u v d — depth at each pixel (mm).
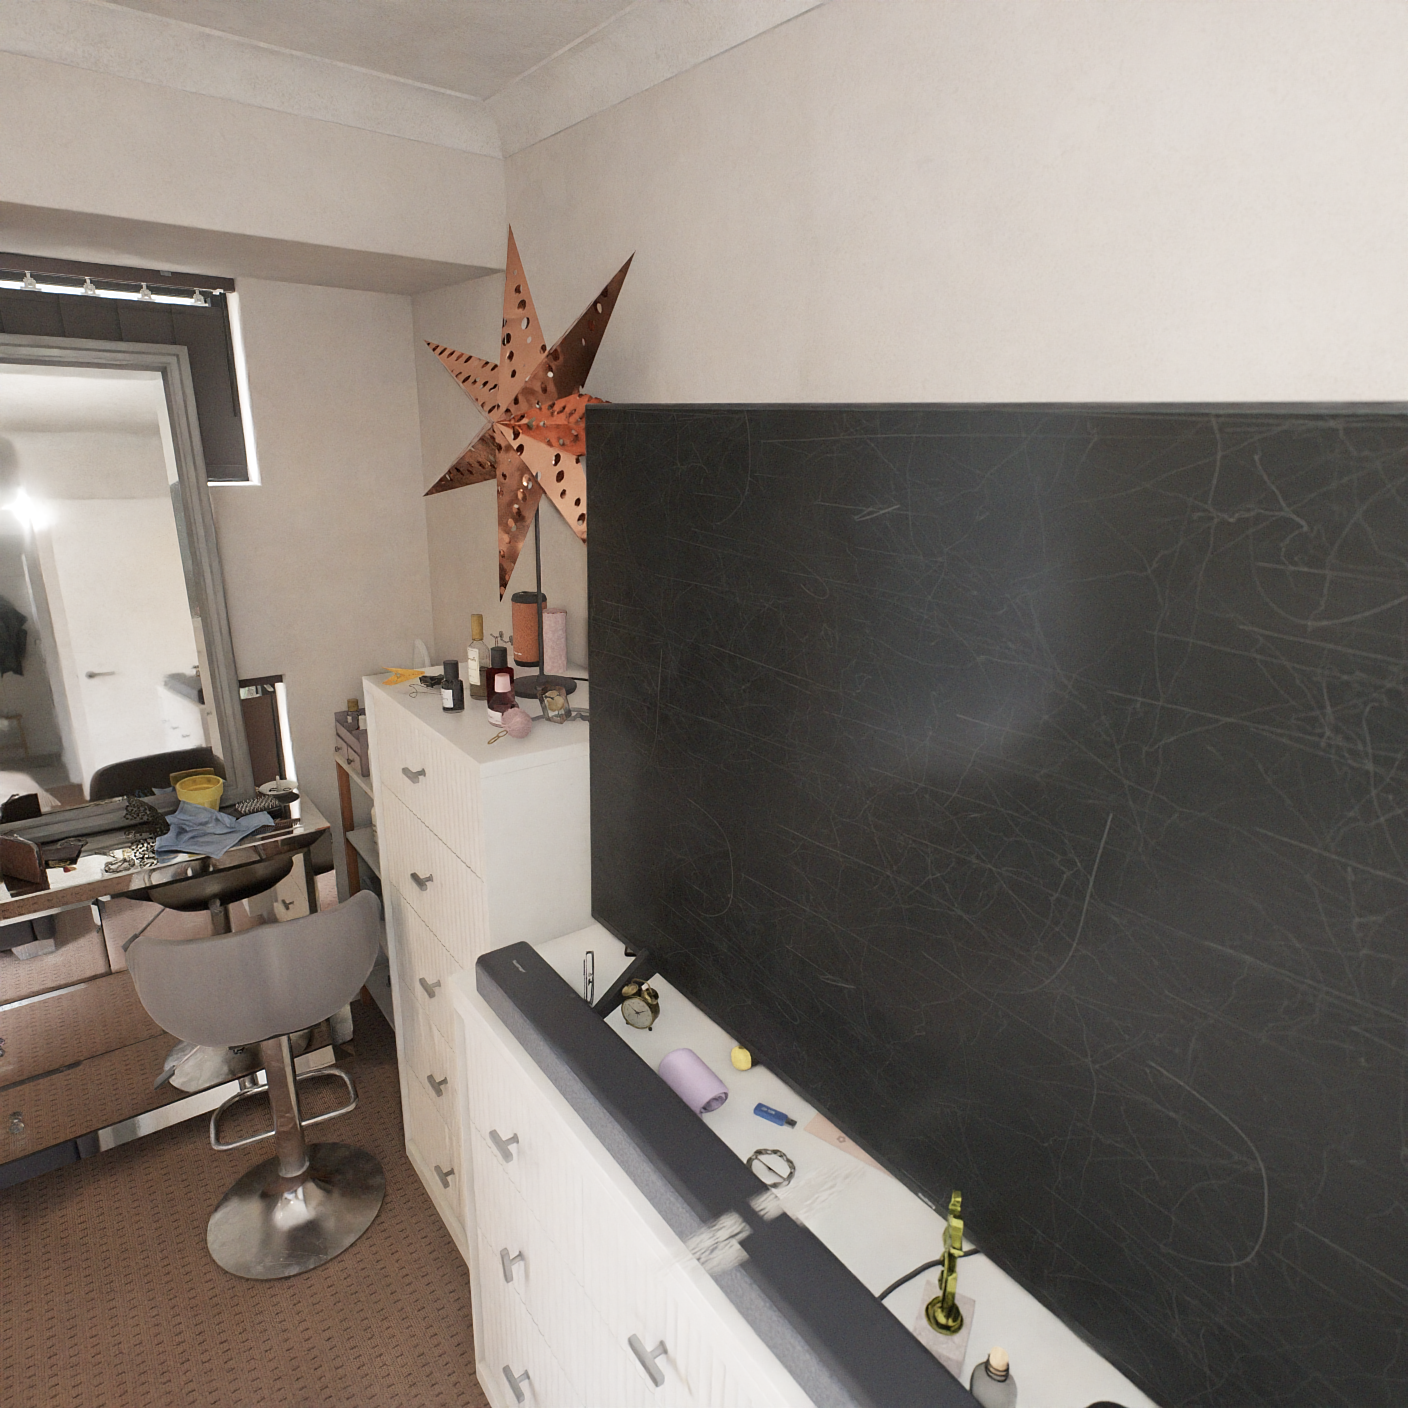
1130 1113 747
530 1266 1389
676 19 1362
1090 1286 809
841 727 949
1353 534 556
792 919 1070
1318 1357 656
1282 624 596
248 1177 2198
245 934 1698
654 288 1570
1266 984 642
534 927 1545
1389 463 536
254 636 2435
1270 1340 683
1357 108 753
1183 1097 707
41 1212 2106
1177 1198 726
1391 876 570
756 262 1356
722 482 1042
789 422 938
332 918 1782
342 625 2570
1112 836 719
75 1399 1713
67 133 1489
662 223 1522
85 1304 1894
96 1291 1922
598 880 1465
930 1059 924
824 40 1186
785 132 1267
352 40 1533
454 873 1622
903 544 842
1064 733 739
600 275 1698
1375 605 553
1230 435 603
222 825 2205
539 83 1665
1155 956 707
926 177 1096
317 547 2474
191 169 1601
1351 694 571
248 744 2547
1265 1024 647
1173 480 637
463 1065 1490
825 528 921
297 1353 1807
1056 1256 834
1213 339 869
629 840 1360
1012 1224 871
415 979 1951
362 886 2775
